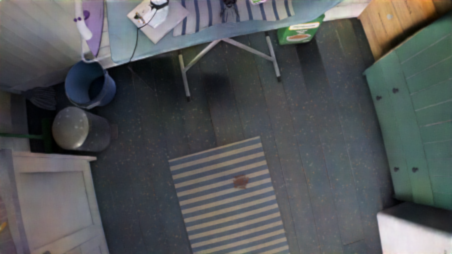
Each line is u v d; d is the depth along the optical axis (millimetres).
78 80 1714
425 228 1209
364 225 1759
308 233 1755
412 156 1449
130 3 991
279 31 1798
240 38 1894
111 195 1776
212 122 1831
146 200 1775
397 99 1492
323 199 1779
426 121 1271
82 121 1450
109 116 1834
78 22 860
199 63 1874
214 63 1874
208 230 1748
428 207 1461
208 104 1843
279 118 1835
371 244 1744
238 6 988
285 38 1780
